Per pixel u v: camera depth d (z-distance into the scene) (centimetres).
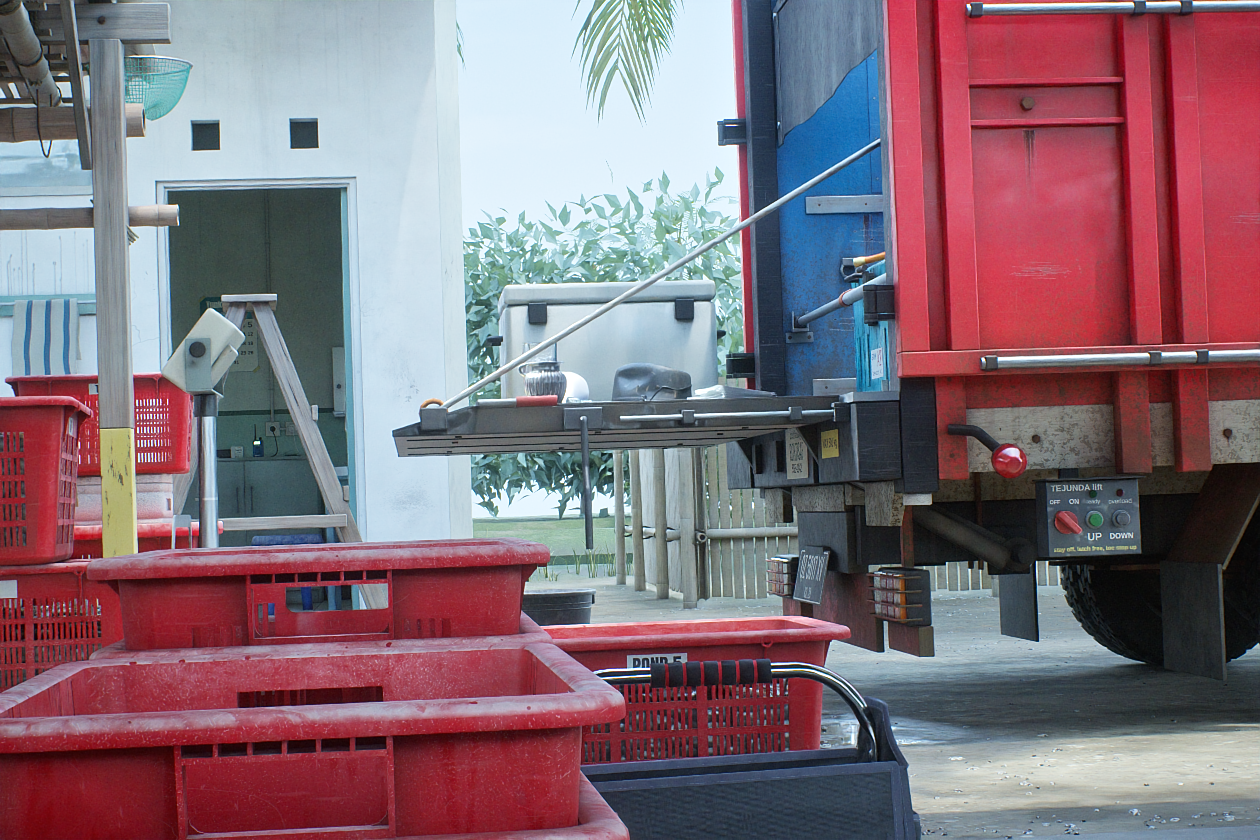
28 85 666.7
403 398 1022.2
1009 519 533.4
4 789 139.6
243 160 1020.1
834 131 669.9
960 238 465.8
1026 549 515.1
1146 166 470.2
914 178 465.4
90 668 190.8
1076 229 472.8
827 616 590.1
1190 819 353.0
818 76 595.5
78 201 1012.2
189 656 194.7
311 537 1224.6
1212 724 491.4
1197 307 469.9
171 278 1385.5
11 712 151.5
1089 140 474.0
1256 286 476.0
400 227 1025.5
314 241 1394.9
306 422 831.7
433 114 1029.3
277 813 192.5
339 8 1027.4
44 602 438.4
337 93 1025.5
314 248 1394.7
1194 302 469.9
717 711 349.7
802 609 627.6
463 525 906.1
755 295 665.1
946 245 466.1
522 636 208.8
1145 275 469.2
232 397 1385.8
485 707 138.6
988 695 580.3
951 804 379.5
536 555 209.8
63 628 439.1
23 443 432.9
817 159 669.0
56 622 438.7
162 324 1017.9
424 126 1028.7
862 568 536.1
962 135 466.8
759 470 601.0
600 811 149.1
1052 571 1138.0
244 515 1340.8
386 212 1025.2
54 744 135.4
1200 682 596.7
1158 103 475.8
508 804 142.7
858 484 517.5
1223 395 485.1
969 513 532.6
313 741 141.2
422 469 1021.5
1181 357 466.2
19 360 996.7
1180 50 472.1
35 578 438.0
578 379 532.1
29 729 135.4
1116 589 634.7
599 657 346.8
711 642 346.3
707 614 1048.1
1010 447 466.0
